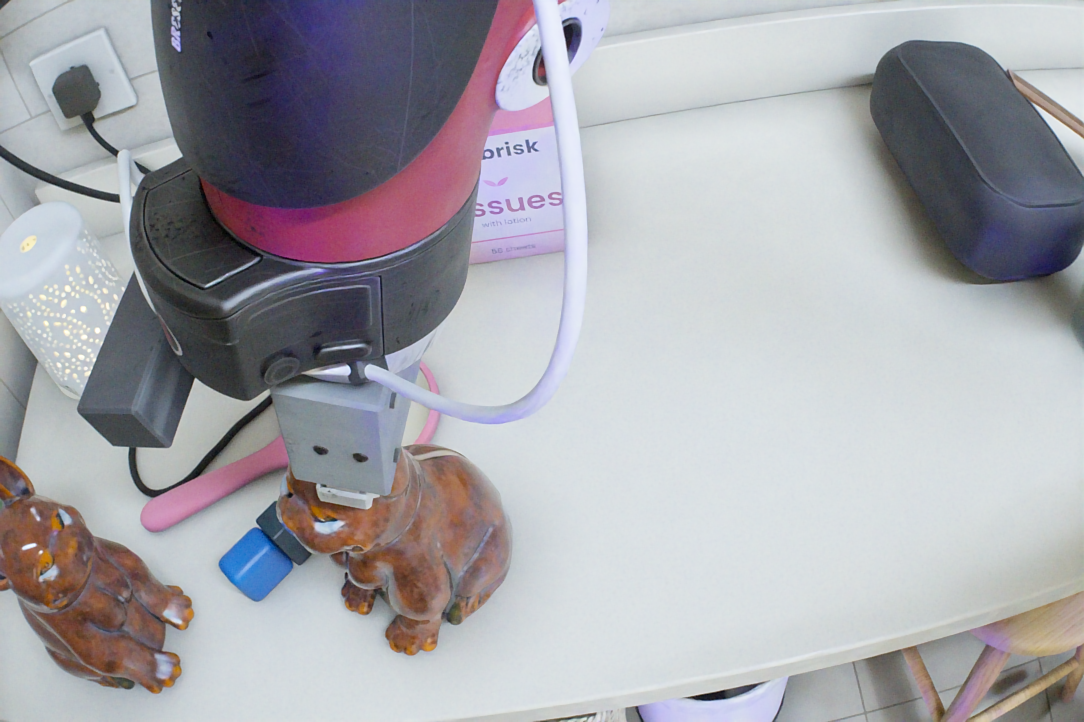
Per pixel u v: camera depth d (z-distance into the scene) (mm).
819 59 763
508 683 520
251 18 174
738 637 516
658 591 541
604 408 625
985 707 1217
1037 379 582
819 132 758
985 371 594
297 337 268
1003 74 658
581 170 183
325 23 174
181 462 650
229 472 624
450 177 239
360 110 194
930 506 543
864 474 565
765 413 603
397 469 424
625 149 777
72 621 475
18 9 622
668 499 577
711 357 636
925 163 637
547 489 594
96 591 488
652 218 724
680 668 510
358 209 228
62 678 551
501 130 621
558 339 200
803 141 754
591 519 577
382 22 177
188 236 247
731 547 551
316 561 586
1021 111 613
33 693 544
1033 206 564
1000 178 572
